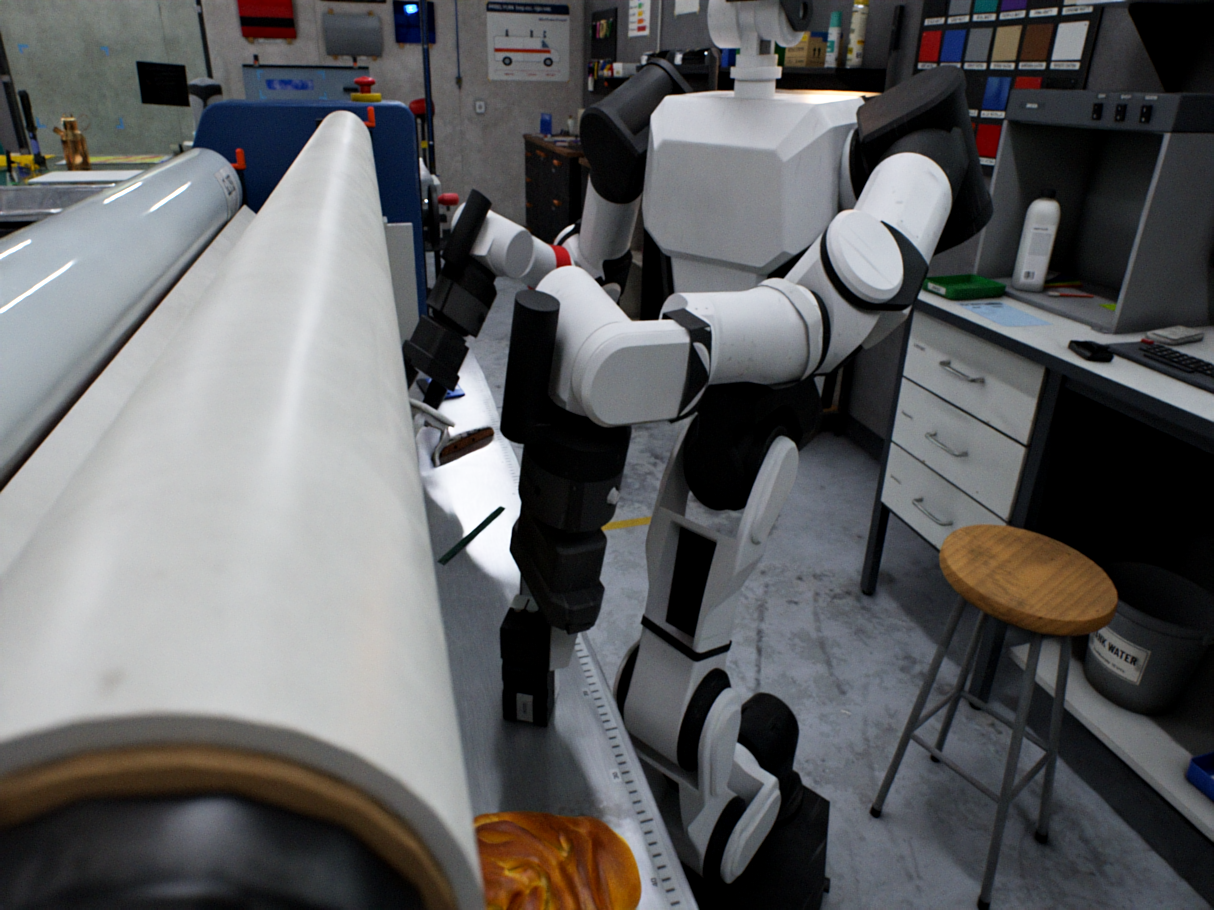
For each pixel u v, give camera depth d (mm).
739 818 1350
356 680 108
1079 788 1875
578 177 5819
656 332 530
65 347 515
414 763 107
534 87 7392
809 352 626
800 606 2501
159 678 91
